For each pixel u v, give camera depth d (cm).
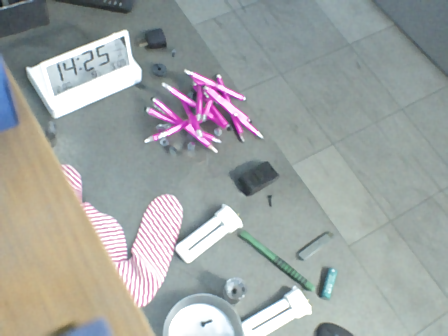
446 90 223.7
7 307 23.1
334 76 218.1
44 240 24.6
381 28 233.0
